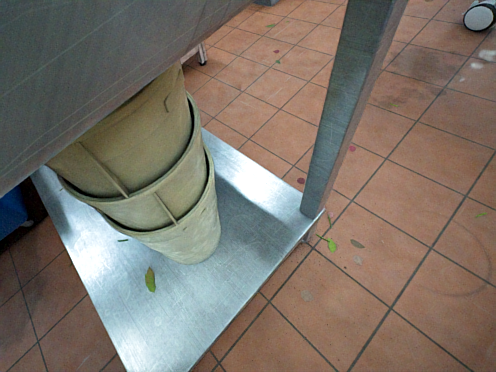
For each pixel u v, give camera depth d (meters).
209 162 0.438
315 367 0.610
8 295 0.931
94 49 0.059
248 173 0.737
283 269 0.746
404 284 0.654
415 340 0.592
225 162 0.780
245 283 0.578
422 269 0.662
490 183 0.732
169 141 0.288
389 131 0.906
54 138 0.064
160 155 0.288
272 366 0.631
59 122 0.063
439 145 0.832
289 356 0.633
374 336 0.614
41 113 0.059
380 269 0.685
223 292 0.579
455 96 0.916
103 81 0.065
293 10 1.503
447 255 0.665
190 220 0.405
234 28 1.559
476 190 0.732
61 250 0.981
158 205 0.337
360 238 0.739
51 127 0.062
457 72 0.971
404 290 0.648
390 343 0.600
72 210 0.830
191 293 0.595
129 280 0.651
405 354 0.583
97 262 0.703
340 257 0.725
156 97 0.236
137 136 0.244
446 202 0.734
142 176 0.293
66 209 0.839
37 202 1.160
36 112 0.058
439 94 0.937
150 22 0.065
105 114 0.071
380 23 0.247
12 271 0.985
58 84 0.058
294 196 0.663
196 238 0.480
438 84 0.962
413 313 0.619
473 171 0.762
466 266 0.643
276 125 1.053
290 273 0.735
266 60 1.307
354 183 0.834
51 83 0.057
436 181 0.773
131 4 0.060
